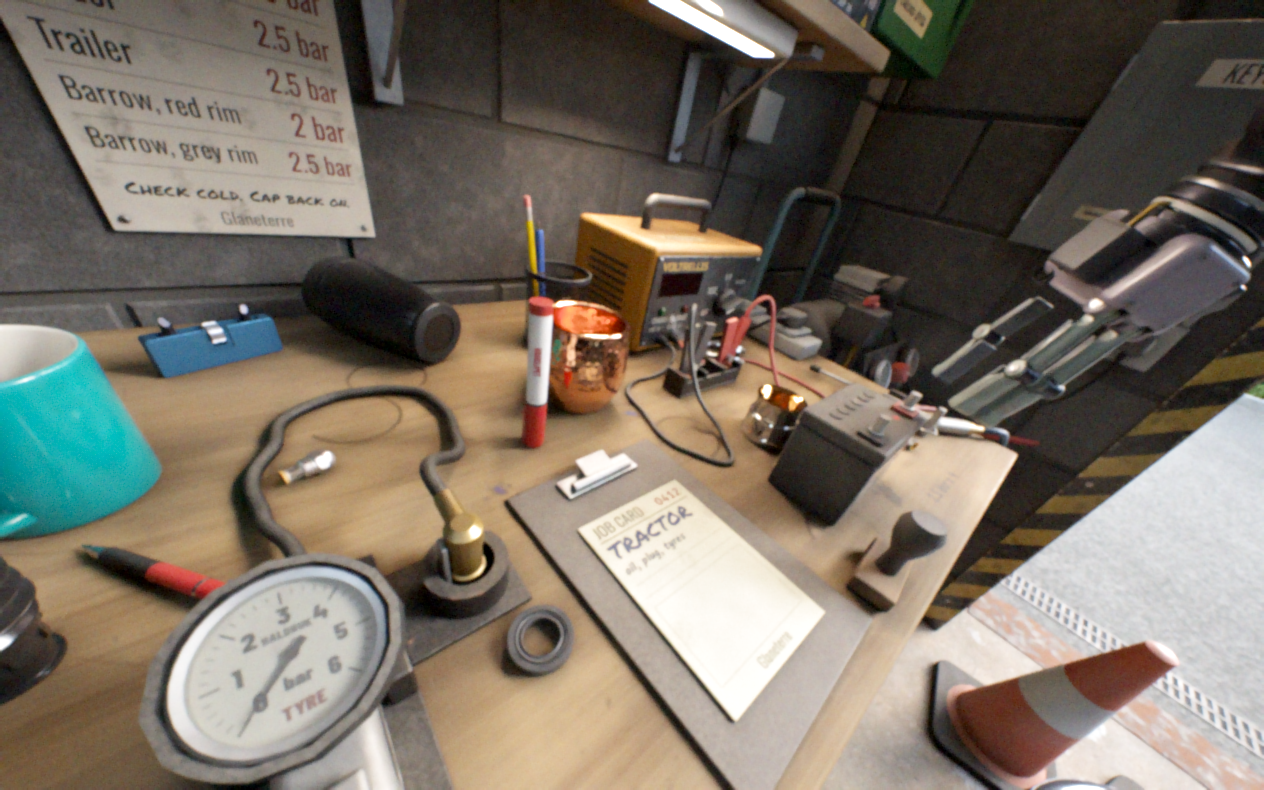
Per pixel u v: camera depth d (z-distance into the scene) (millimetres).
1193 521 1994
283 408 342
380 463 312
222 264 420
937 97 896
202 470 277
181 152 361
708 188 781
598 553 274
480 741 186
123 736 166
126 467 239
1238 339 685
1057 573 1500
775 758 198
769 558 301
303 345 426
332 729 136
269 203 413
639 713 207
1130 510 1969
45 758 157
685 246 493
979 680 1089
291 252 449
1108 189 708
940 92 890
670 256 478
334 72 391
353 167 438
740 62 637
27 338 223
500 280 626
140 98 332
